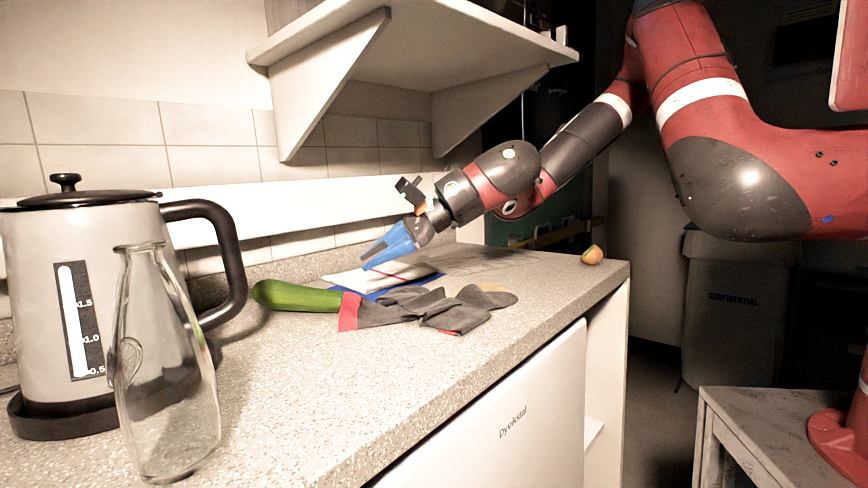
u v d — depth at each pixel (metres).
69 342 0.345
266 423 0.352
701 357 1.739
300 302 0.621
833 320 1.446
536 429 0.593
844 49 0.380
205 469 0.300
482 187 0.602
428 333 0.528
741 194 0.425
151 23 0.602
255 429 0.345
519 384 0.540
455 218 0.608
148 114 0.603
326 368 0.447
